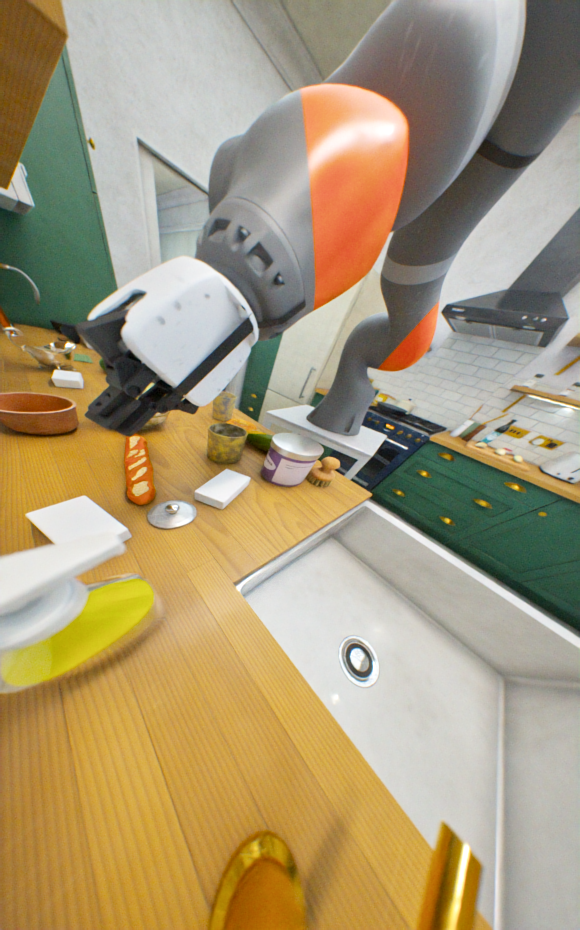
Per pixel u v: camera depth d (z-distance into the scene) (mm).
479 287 1387
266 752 157
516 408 1466
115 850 116
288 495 431
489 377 1501
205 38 1000
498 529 1361
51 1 145
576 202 1069
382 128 136
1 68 197
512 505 1269
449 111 169
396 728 344
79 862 112
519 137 243
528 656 401
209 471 430
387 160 144
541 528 1223
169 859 118
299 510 400
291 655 389
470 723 373
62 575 71
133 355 161
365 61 159
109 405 157
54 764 132
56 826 117
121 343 155
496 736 368
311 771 155
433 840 267
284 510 389
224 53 1052
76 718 148
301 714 178
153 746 147
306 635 423
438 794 299
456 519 1521
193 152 1213
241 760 151
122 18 879
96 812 123
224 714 167
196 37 987
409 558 504
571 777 288
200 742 153
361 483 1899
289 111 131
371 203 156
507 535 1347
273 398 2252
